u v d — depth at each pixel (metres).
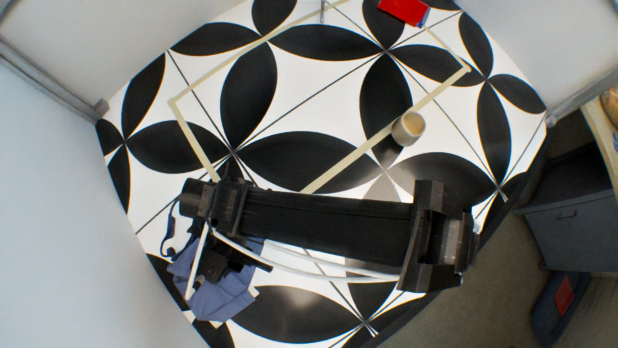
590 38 0.286
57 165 0.366
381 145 0.597
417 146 0.596
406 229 0.187
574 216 0.741
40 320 0.151
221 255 0.370
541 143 0.598
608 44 0.228
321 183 0.581
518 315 1.148
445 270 0.186
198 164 0.593
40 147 0.320
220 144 0.602
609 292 0.711
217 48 0.663
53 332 0.161
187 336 0.462
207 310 0.503
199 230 0.450
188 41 0.674
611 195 0.485
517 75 0.650
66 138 0.438
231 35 0.672
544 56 0.513
